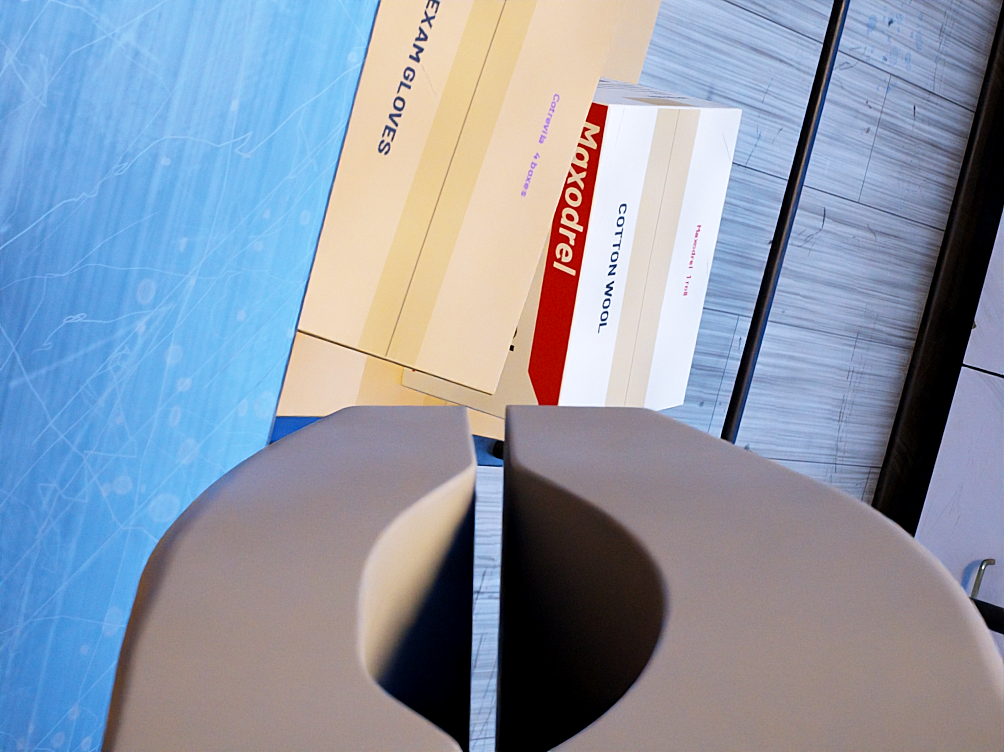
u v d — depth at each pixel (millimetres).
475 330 1141
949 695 151
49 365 355
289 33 380
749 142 2303
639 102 1314
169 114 362
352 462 194
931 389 2752
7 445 352
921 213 2674
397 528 177
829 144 2442
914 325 2739
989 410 2647
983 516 2642
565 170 1167
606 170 1289
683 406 2335
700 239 1395
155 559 169
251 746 144
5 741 369
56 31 338
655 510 180
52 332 354
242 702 149
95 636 380
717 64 2213
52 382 357
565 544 187
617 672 181
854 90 2457
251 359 394
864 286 2600
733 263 2341
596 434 205
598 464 194
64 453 363
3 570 359
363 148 1032
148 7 352
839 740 146
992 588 2629
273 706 148
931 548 2678
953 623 160
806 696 151
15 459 355
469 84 1083
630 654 177
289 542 172
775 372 2478
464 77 1078
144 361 373
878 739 146
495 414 1343
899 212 2625
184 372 381
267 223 388
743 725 148
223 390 391
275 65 379
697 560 170
